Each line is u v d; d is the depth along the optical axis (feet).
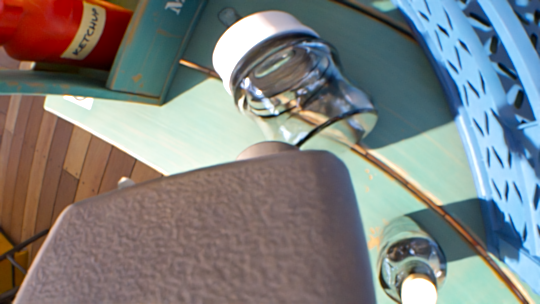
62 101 0.933
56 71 0.751
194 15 0.594
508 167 0.308
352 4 0.448
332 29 0.499
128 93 0.649
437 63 0.382
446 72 0.381
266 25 0.410
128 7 0.651
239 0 0.551
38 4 0.377
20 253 5.547
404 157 0.559
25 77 0.507
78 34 0.496
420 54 0.431
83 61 0.603
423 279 0.359
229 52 0.462
